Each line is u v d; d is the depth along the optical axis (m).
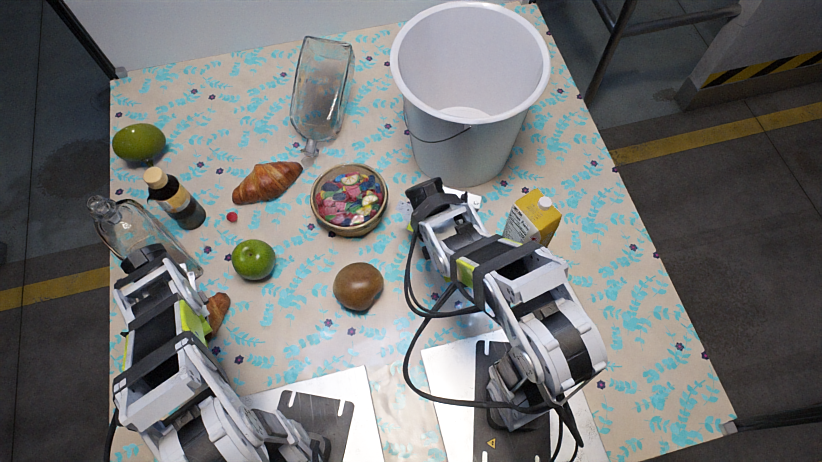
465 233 0.723
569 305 0.527
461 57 1.034
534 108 1.160
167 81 1.181
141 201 1.047
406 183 1.072
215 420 0.467
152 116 1.138
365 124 1.135
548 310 0.520
